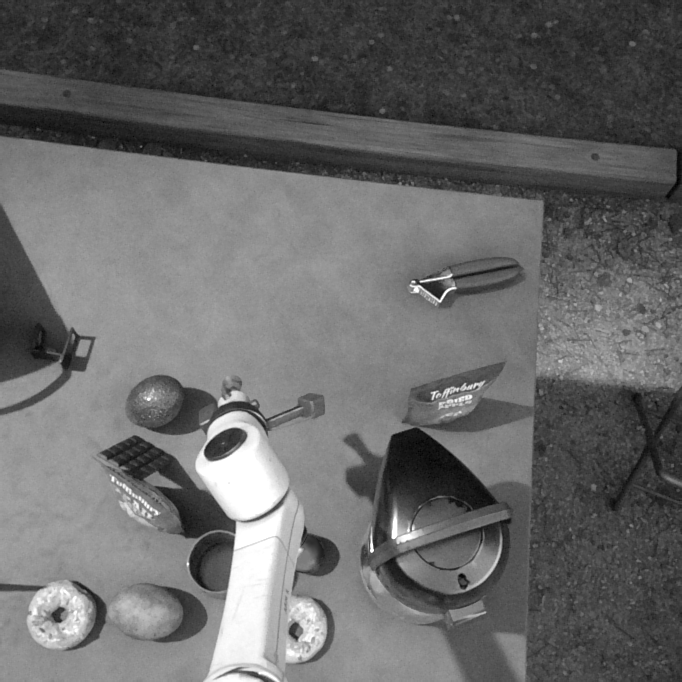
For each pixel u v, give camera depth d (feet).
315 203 5.323
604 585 7.867
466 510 3.817
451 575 3.744
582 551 7.938
